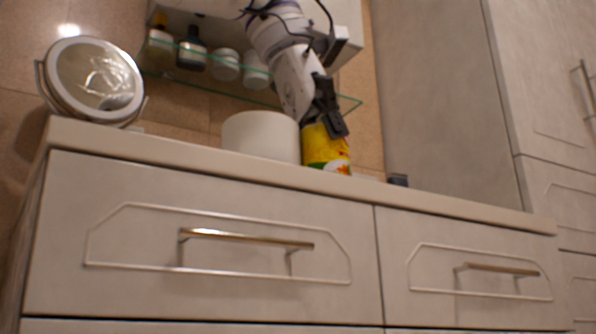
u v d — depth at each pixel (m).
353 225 0.663
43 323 0.443
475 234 0.783
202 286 0.529
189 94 1.099
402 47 1.367
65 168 0.498
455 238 0.756
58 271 0.463
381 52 1.442
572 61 1.260
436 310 0.687
